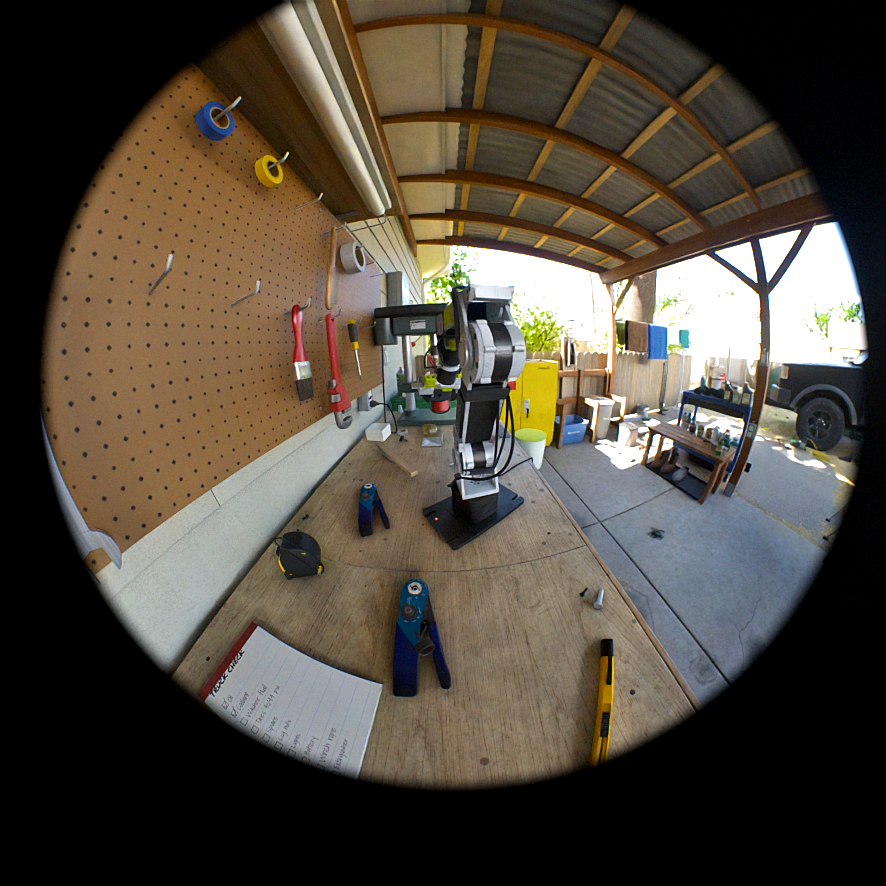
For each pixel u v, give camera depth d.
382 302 1.230
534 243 2.267
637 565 0.599
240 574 0.145
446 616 0.165
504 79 0.353
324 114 0.133
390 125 0.637
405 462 0.557
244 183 0.145
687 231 0.961
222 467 0.172
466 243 2.305
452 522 0.350
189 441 0.126
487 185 1.190
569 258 2.368
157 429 0.082
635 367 2.690
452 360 0.516
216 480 0.155
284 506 0.328
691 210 0.673
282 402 0.336
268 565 0.182
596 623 0.112
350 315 0.673
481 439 0.354
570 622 0.127
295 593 0.154
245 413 0.236
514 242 2.332
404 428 0.898
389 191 0.453
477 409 0.310
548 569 0.224
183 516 0.098
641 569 0.562
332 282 0.465
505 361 0.232
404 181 1.160
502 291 0.242
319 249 0.432
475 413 0.314
